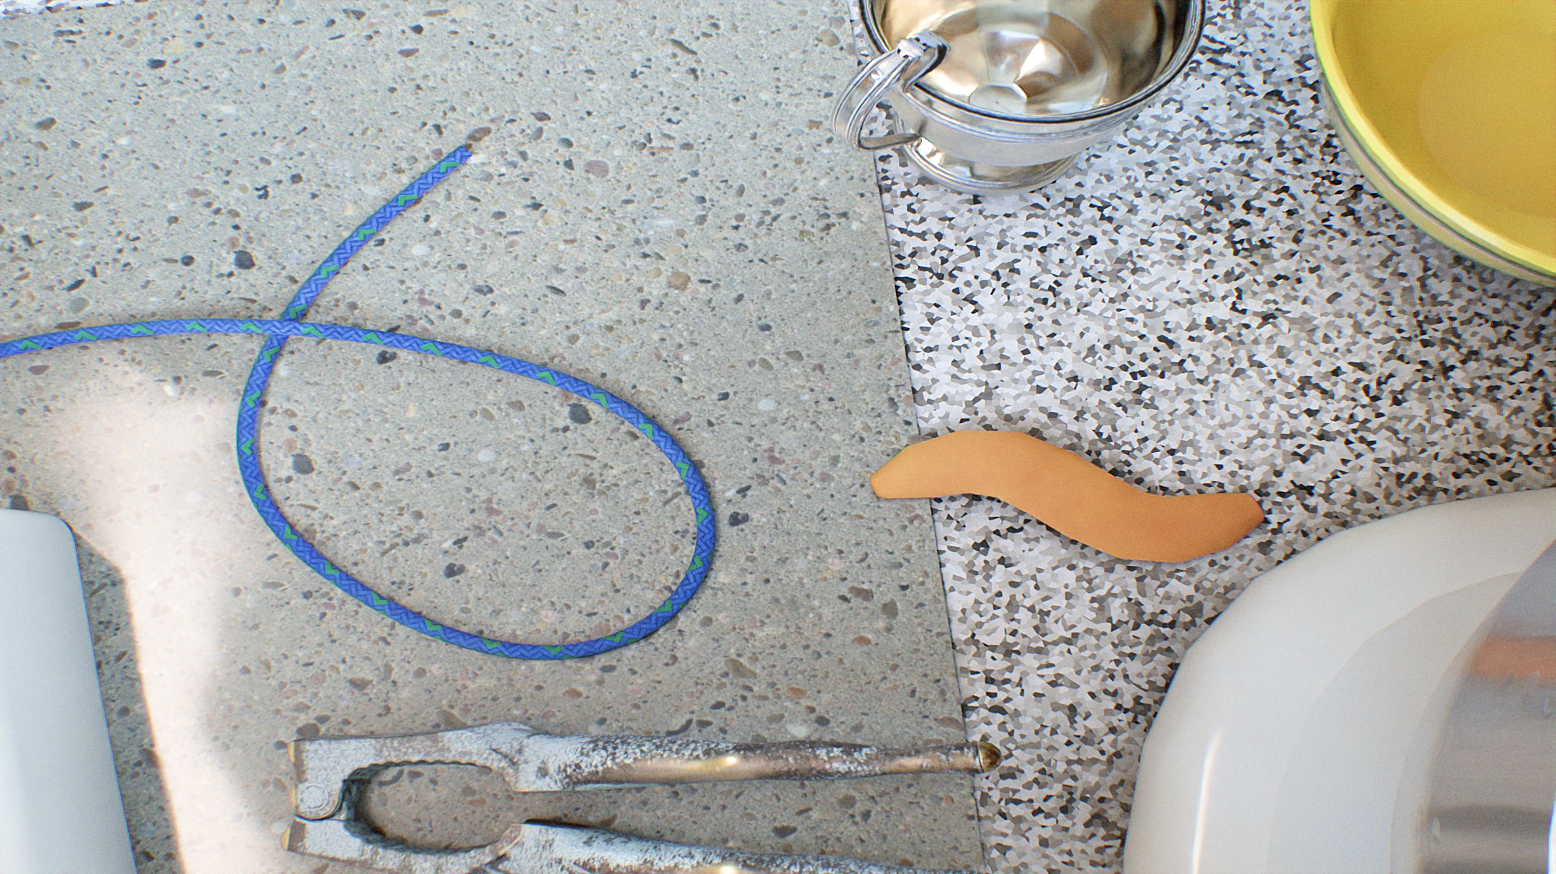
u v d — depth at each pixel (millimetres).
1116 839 402
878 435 426
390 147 446
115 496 423
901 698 410
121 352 433
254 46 454
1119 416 429
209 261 439
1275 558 419
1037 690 412
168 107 450
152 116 449
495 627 415
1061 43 427
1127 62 414
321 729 408
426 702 410
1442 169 436
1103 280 438
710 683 411
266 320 426
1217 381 431
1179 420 428
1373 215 442
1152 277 438
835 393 429
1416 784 281
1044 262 439
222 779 405
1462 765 255
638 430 427
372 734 402
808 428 427
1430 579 383
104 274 438
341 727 409
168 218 442
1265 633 384
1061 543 421
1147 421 428
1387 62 436
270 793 405
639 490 423
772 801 404
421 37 455
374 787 405
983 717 410
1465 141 439
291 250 439
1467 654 280
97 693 407
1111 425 428
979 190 439
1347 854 366
